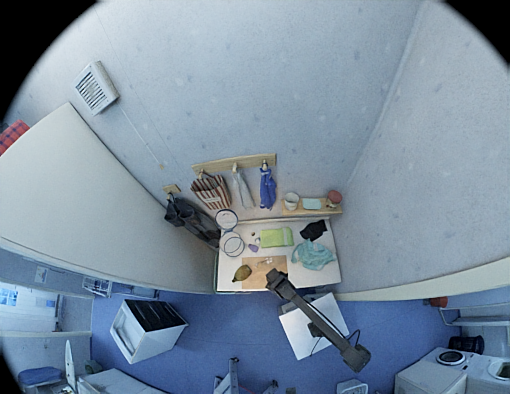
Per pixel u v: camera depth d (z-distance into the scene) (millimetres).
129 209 542
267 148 568
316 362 1362
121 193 477
